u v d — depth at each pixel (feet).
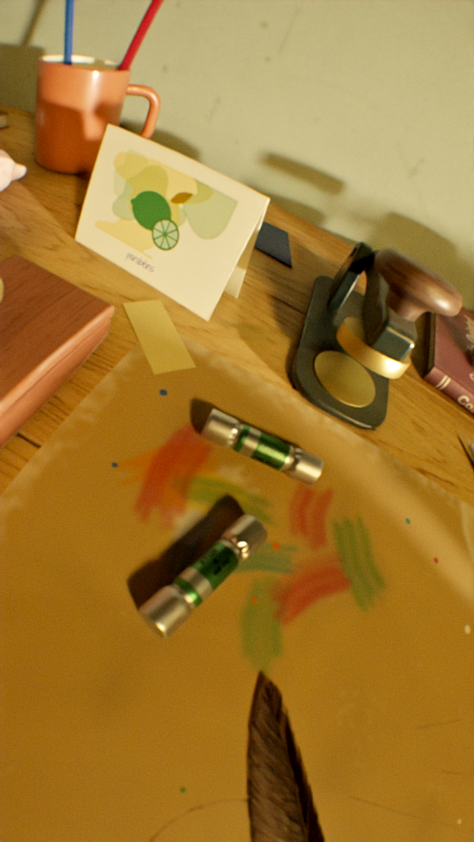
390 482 0.623
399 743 0.388
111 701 0.332
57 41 0.897
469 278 1.101
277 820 0.303
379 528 0.563
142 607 0.369
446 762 0.385
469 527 0.633
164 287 0.683
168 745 0.324
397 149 0.910
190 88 0.956
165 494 0.481
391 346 0.532
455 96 0.738
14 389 0.393
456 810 0.346
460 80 0.701
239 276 0.703
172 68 0.917
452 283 1.138
